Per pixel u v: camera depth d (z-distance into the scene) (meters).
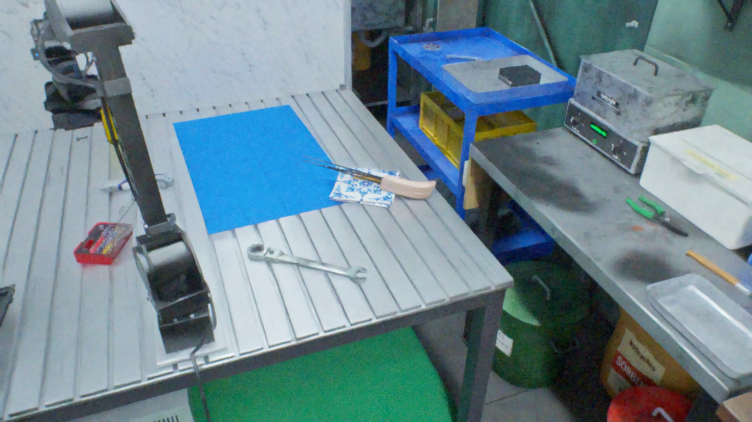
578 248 1.259
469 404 1.384
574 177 1.501
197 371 0.942
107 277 1.152
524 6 2.809
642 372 1.710
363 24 3.079
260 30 1.757
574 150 1.623
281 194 1.411
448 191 2.496
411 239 1.267
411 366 1.693
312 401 1.588
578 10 2.447
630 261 1.218
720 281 1.168
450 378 1.948
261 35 1.766
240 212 1.345
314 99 1.886
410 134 2.317
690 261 1.220
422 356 1.725
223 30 1.718
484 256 1.221
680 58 1.645
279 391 1.614
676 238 1.287
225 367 1.017
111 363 0.988
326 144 1.629
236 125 1.721
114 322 1.051
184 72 1.744
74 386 0.936
